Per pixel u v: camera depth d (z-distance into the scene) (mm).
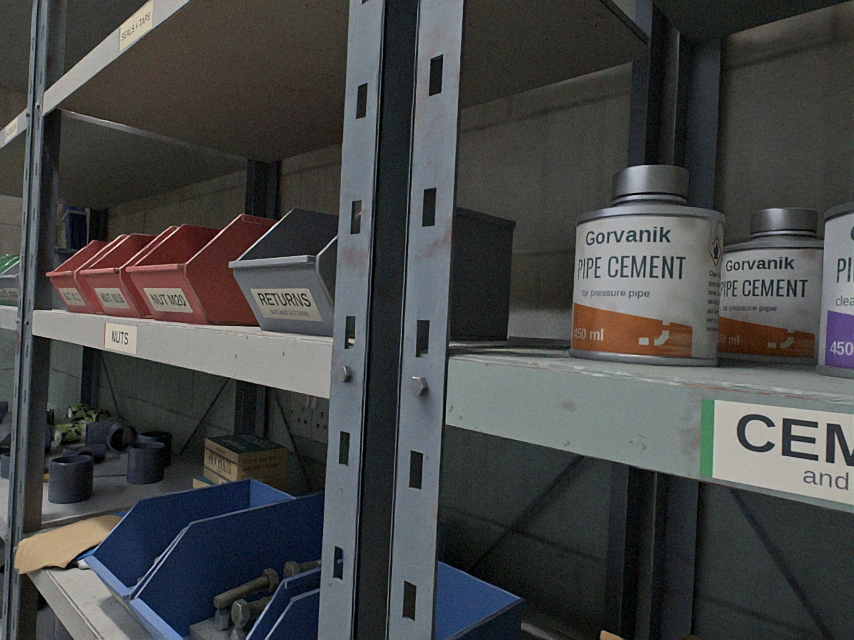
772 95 612
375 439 369
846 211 284
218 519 708
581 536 746
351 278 375
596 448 254
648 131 661
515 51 691
